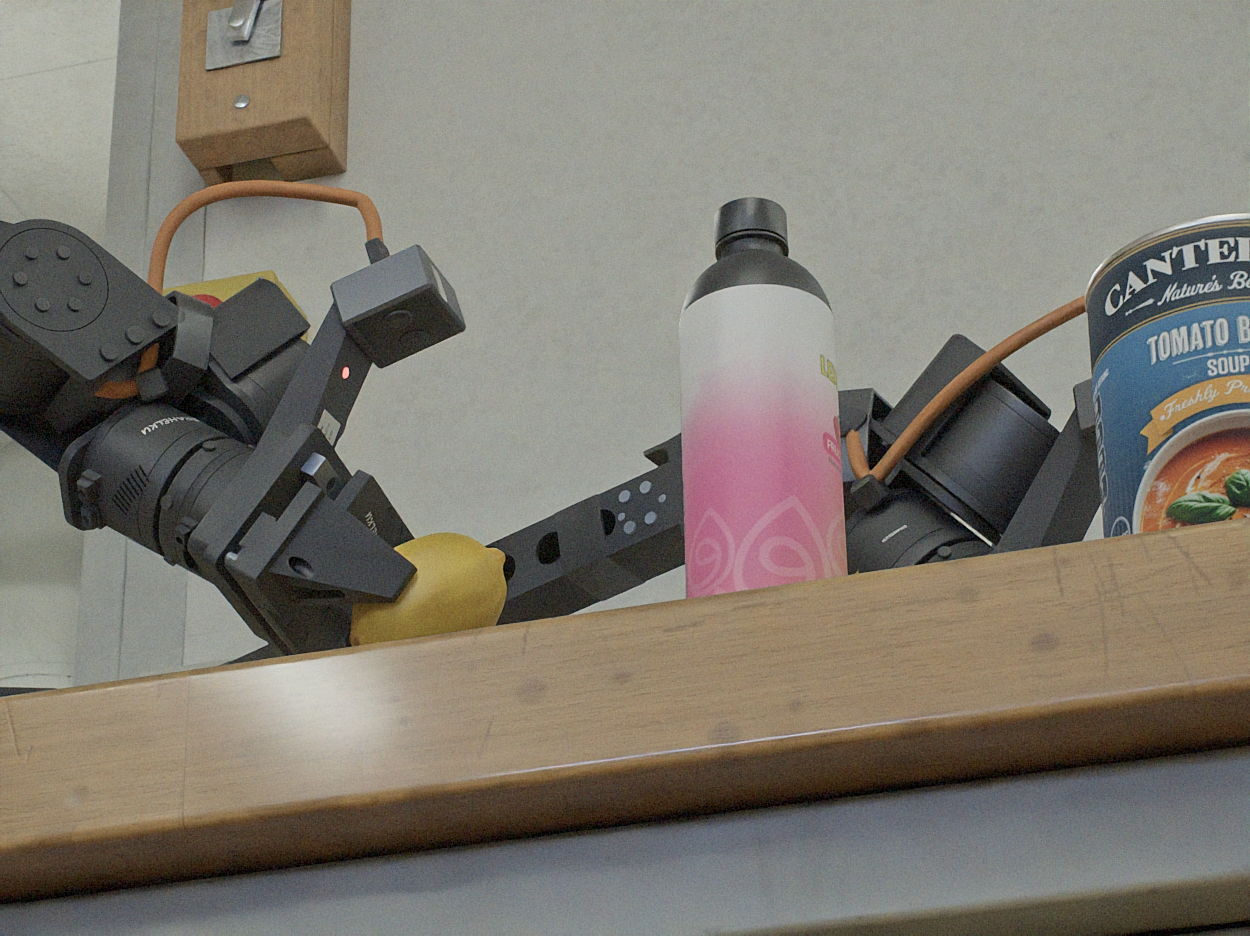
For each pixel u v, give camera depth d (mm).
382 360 1311
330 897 889
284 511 1202
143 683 901
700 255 1856
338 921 885
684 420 1038
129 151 2009
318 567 1199
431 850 888
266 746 880
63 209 4811
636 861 868
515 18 1975
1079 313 1277
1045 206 1805
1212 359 893
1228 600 819
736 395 1022
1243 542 825
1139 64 1830
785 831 859
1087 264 1780
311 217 1949
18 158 4684
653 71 1926
